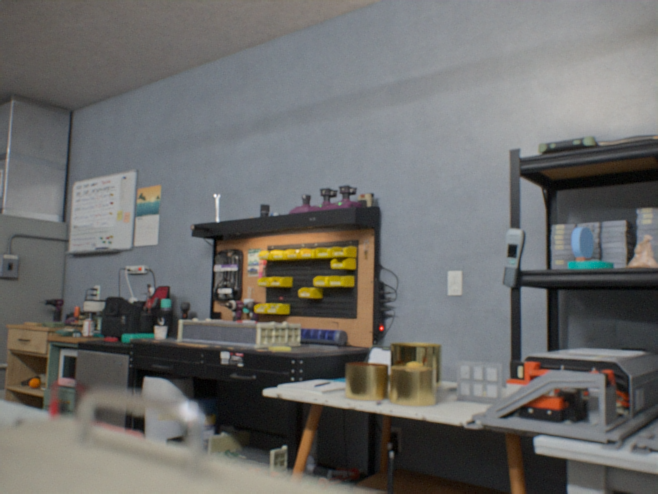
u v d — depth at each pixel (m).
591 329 2.390
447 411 1.914
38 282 4.830
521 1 2.711
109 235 4.618
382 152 3.108
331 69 3.382
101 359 3.452
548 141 2.572
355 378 2.113
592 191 2.439
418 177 2.958
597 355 1.937
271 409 3.415
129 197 4.495
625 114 2.389
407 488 2.427
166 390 3.107
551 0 2.624
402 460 2.861
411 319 2.905
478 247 2.725
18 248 4.718
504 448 2.561
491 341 2.643
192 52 3.927
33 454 0.442
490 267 2.680
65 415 0.751
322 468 2.856
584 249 2.141
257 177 3.672
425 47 3.006
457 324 2.752
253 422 3.493
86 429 0.480
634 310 2.300
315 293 3.134
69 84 4.559
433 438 2.771
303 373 2.530
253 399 3.511
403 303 2.941
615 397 1.654
